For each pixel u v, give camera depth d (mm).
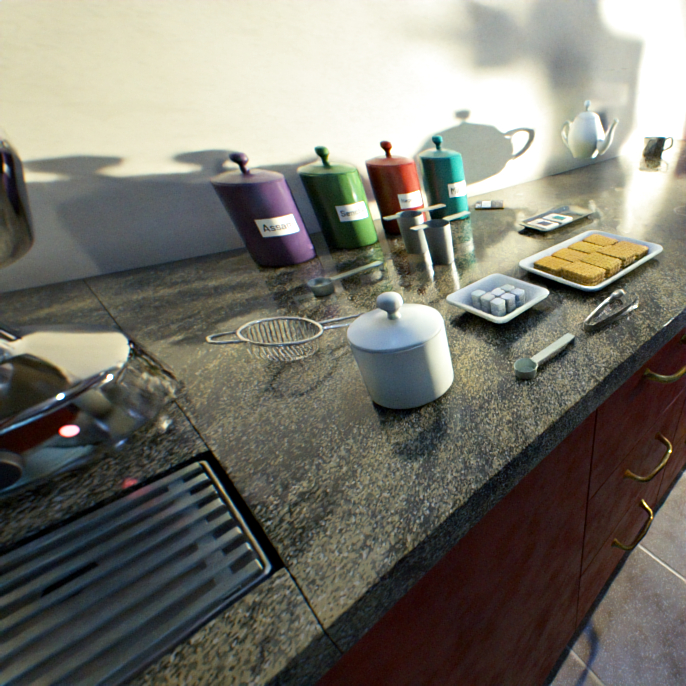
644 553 1134
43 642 257
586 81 1200
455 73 883
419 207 774
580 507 586
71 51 531
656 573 1092
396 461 321
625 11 1219
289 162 717
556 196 1023
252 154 678
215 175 592
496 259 678
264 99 666
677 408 849
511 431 346
